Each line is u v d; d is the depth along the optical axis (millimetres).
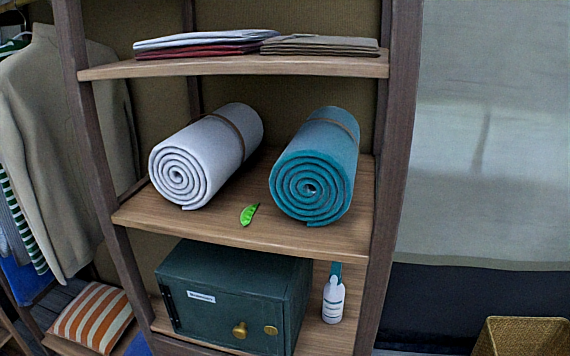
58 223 790
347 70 415
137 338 1193
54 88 756
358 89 884
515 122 864
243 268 701
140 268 1450
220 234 593
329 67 419
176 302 714
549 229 961
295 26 852
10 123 614
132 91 1059
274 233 595
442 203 1032
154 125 1094
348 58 461
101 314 1243
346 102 908
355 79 875
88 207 952
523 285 1083
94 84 902
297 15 838
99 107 925
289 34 865
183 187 645
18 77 635
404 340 1373
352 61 419
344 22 818
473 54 827
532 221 972
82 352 1165
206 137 661
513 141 890
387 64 400
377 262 523
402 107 413
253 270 695
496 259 1068
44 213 734
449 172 986
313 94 921
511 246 1030
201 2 880
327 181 565
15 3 697
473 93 870
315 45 497
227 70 454
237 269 698
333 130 661
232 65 449
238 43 603
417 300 1230
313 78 902
